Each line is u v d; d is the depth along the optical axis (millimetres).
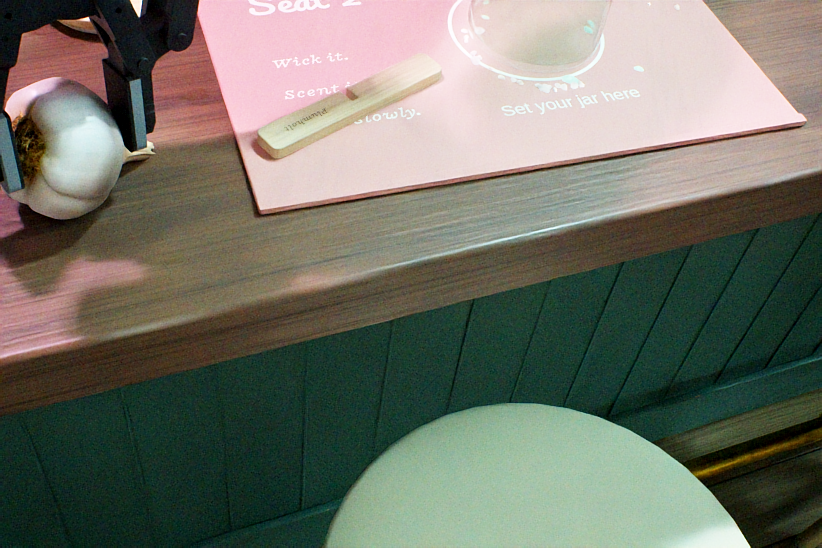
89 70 495
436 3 557
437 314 992
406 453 688
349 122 481
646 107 515
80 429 915
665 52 548
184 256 422
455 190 464
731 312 1248
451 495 670
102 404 898
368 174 461
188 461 1031
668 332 1224
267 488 1144
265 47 516
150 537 1130
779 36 575
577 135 494
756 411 1519
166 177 451
